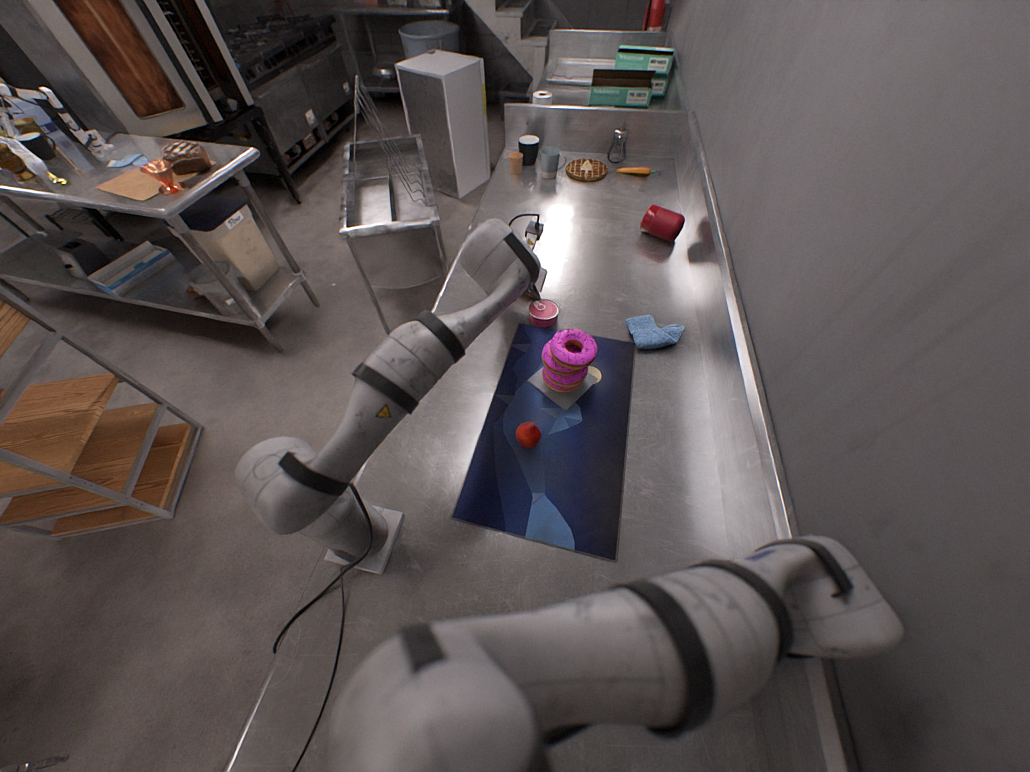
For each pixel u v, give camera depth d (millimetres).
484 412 877
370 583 670
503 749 152
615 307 1076
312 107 3345
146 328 2371
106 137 1896
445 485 774
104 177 1642
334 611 646
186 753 1217
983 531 327
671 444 819
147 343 2294
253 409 1995
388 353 462
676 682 235
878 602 343
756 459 645
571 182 1507
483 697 159
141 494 1664
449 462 804
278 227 3023
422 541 711
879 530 426
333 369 2146
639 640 245
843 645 334
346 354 2211
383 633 626
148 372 2159
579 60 2434
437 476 786
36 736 1248
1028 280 322
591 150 1647
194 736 1240
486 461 802
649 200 1415
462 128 2860
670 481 770
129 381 1572
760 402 684
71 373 2166
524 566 682
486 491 763
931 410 387
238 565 1545
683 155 1461
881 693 397
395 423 485
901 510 404
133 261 2249
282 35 2991
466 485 772
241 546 1588
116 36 1804
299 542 1593
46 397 1475
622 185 1485
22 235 3023
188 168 1616
